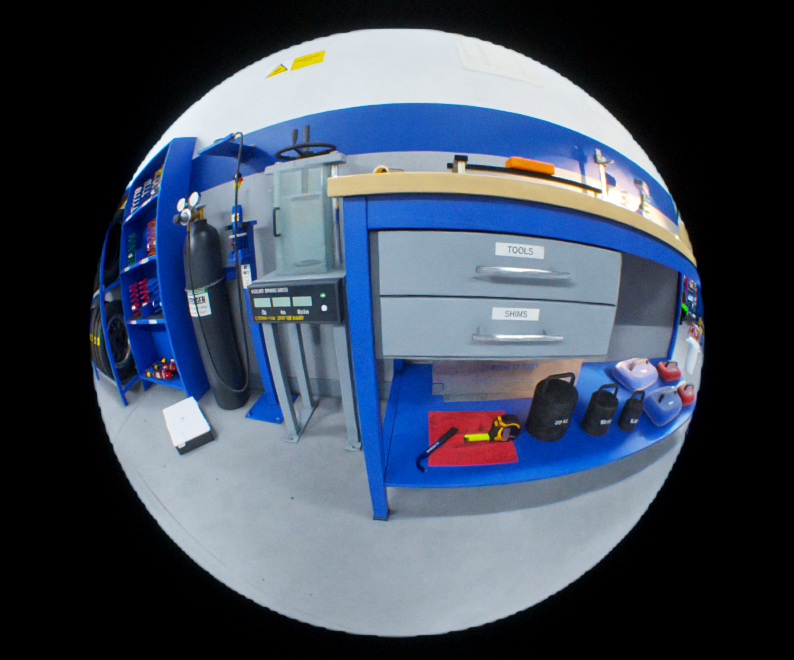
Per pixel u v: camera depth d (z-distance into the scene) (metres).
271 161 1.038
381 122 0.953
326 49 0.733
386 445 0.880
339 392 1.428
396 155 1.010
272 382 1.327
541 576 0.466
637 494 0.598
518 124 0.887
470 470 0.745
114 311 1.095
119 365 1.157
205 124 0.915
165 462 0.847
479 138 0.944
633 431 0.734
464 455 0.801
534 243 0.464
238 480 0.886
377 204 0.467
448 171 1.018
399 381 1.226
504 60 0.695
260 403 1.359
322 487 0.915
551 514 0.715
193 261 1.003
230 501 0.777
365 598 0.489
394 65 0.809
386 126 0.960
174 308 1.154
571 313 0.503
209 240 1.026
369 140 0.990
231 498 0.792
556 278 0.482
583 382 1.092
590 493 0.741
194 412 1.143
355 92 0.891
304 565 0.589
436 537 0.716
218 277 1.118
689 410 0.624
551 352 0.537
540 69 0.657
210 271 1.067
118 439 0.784
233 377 1.267
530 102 0.818
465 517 0.781
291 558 0.606
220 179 1.070
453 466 0.765
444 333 0.543
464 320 0.530
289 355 1.385
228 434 1.127
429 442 0.864
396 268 0.507
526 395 1.052
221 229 1.170
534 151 0.930
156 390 1.368
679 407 0.657
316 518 0.781
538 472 0.696
